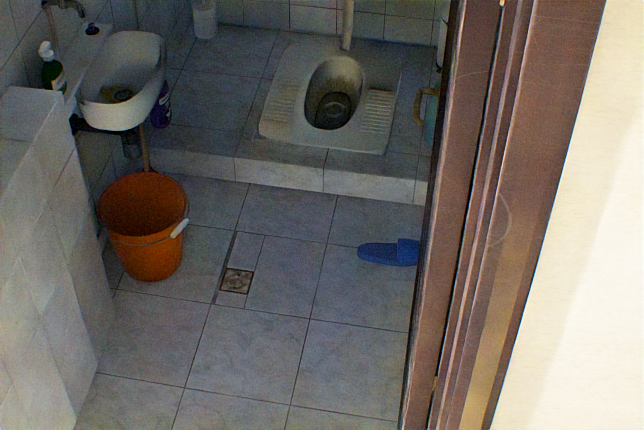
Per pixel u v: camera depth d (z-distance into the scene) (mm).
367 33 3801
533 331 1182
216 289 3045
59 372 2515
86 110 2463
